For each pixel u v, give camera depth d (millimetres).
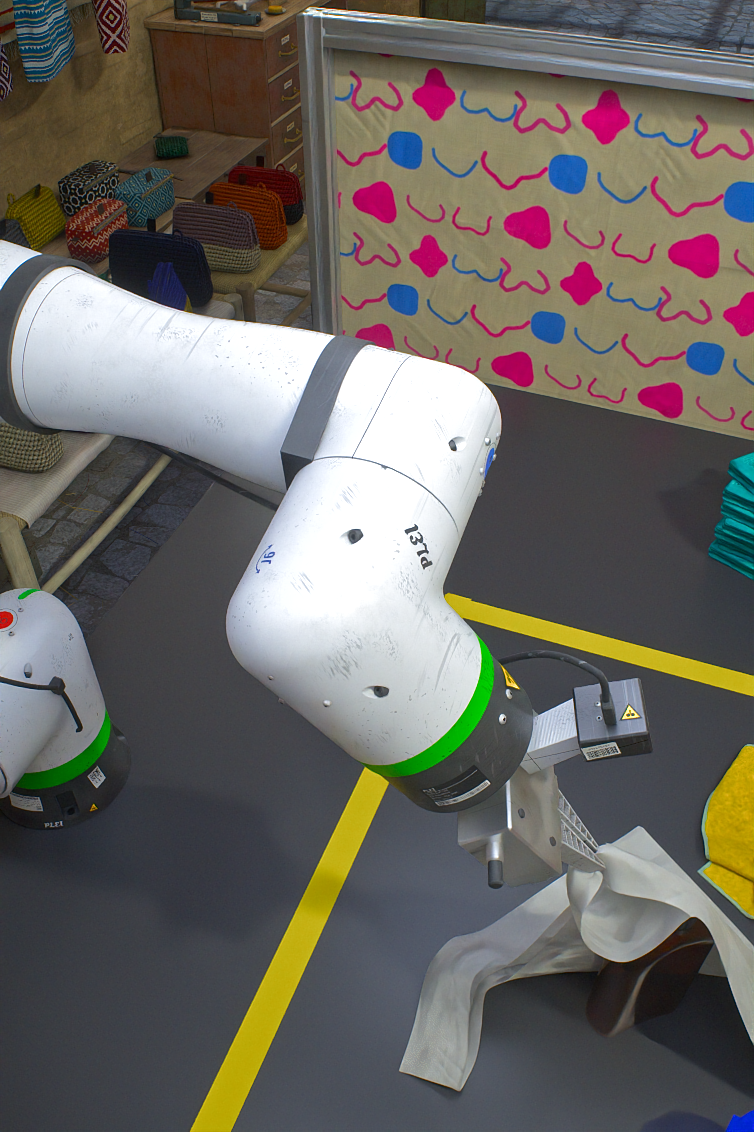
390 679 493
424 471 521
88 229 2777
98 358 584
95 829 1029
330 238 1542
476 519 1398
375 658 484
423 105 1381
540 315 1535
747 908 959
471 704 528
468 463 546
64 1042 867
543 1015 885
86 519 2689
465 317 1589
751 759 1080
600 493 1441
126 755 1079
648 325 1477
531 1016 885
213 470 2848
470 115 1366
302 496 515
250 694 1164
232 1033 874
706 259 1376
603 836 1022
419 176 1456
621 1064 853
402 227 1523
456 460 537
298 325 3464
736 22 6540
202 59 3627
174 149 3517
